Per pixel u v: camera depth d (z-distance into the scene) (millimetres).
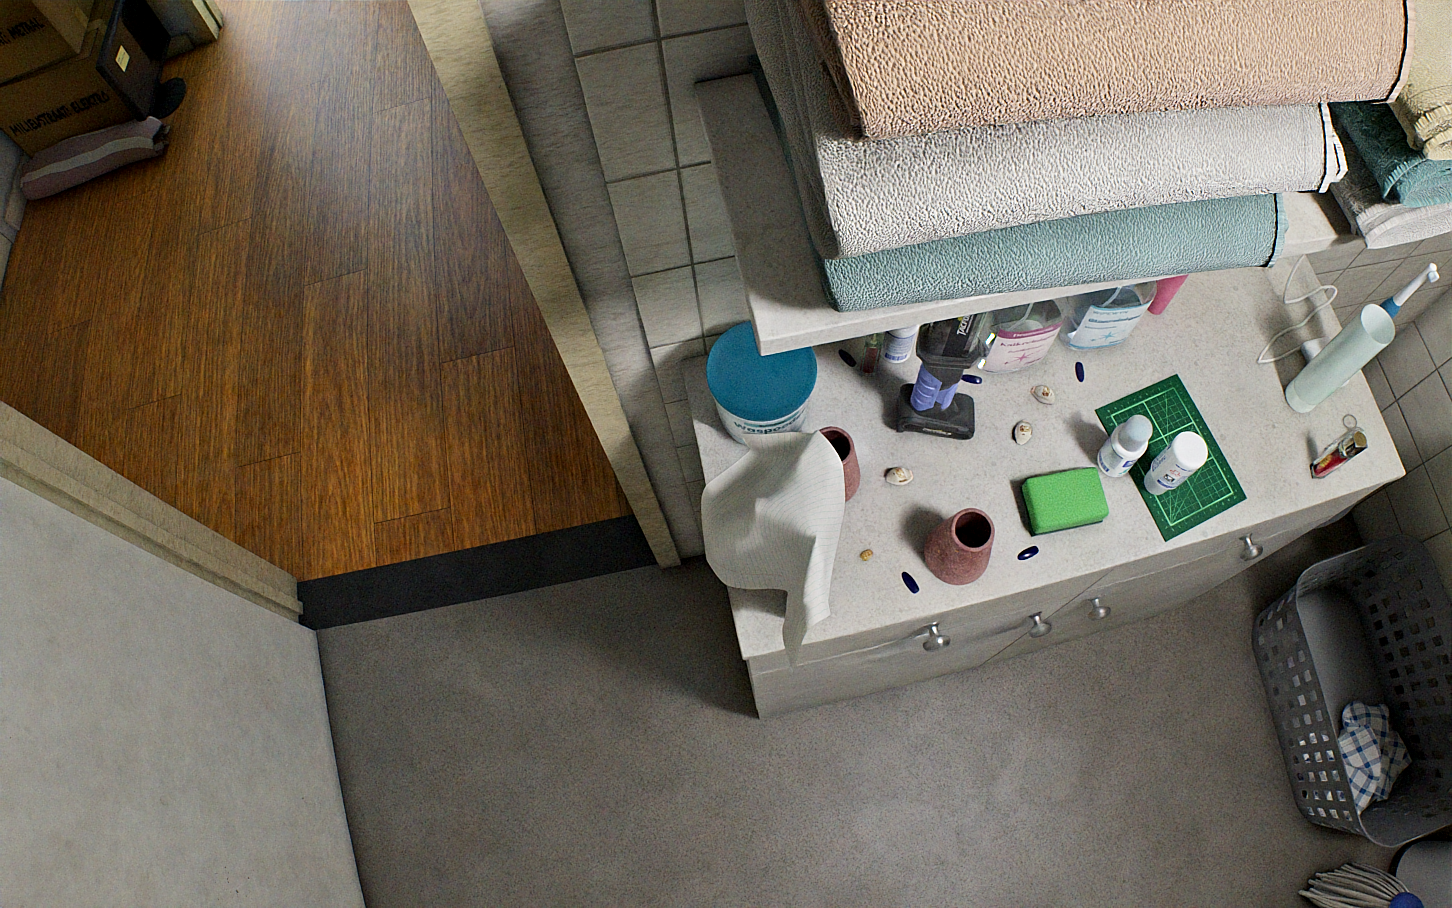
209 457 2000
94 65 2217
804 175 513
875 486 998
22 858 789
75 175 2338
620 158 727
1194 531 959
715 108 651
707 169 765
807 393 934
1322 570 1552
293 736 1563
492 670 1786
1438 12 488
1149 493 977
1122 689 1714
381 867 1630
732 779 1688
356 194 2285
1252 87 381
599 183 762
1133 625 1763
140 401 2073
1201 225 522
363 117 2400
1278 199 518
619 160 729
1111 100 379
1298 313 1063
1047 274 533
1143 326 1063
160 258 2254
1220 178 453
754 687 1205
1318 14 361
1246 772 1625
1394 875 1485
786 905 1588
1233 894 1529
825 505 868
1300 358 1038
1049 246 521
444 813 1674
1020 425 1005
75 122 2374
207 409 2052
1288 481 975
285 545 1906
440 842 1651
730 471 1011
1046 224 517
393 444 1991
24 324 2203
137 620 1164
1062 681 1728
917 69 354
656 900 1600
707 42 629
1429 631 1513
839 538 977
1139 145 434
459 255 2184
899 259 514
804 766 1692
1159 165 441
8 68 2141
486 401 2022
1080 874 1576
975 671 1747
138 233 2299
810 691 1398
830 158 434
